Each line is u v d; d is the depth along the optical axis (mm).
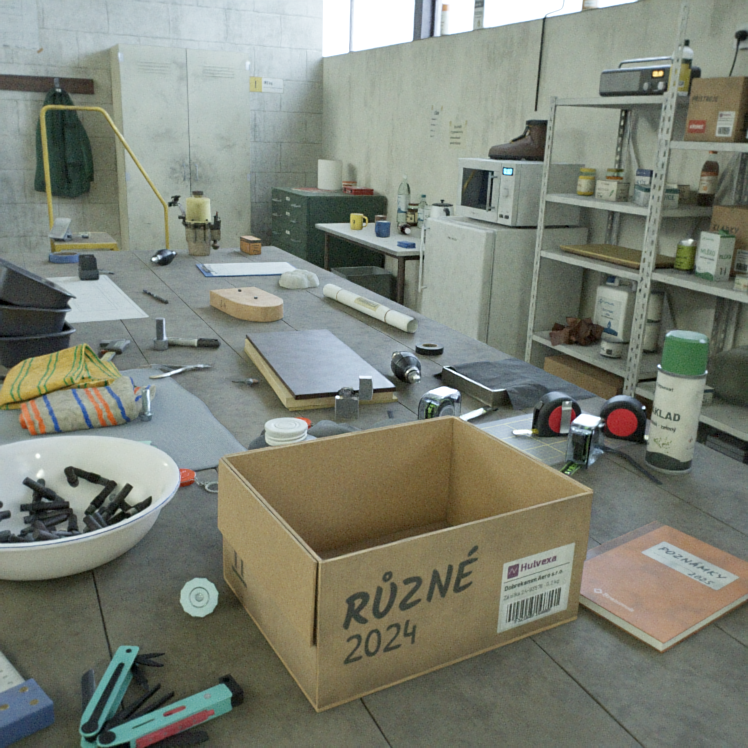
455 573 681
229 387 1440
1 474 945
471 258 3609
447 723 641
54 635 732
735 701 679
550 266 3694
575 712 659
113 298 2120
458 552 676
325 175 6107
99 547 791
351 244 5730
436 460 932
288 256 2912
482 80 4515
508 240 3554
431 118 5075
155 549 885
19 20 5622
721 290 2533
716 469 1158
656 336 3275
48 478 974
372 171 5950
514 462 836
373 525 911
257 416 1302
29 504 914
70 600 786
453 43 4757
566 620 777
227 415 1301
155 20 5992
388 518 920
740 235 2715
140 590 807
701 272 2707
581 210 3849
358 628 642
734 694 687
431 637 688
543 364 3844
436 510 954
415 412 1347
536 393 1409
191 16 6089
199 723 630
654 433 1138
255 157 6605
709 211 2936
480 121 4572
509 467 845
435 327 1936
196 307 2054
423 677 694
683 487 1094
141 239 5962
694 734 639
